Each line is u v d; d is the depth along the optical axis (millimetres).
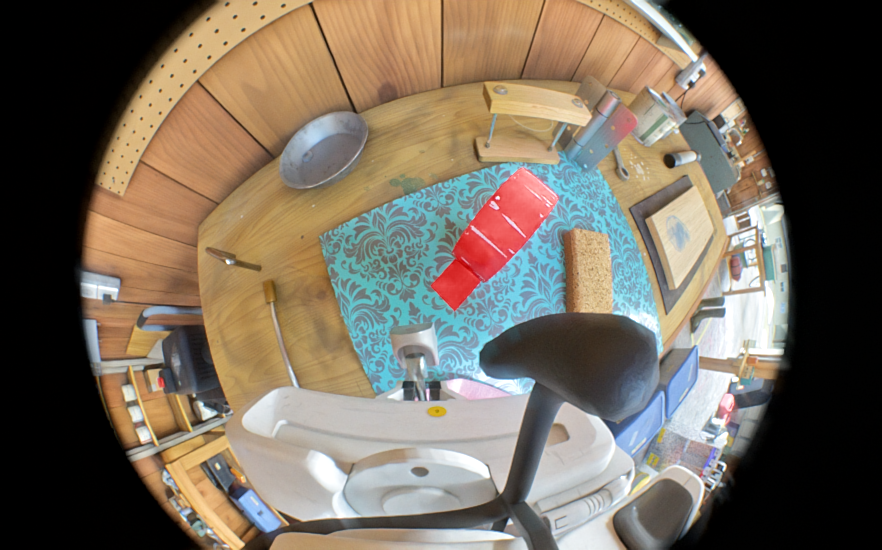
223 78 90
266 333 247
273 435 63
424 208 260
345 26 122
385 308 247
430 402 115
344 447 71
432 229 257
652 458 811
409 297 248
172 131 84
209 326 250
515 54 233
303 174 272
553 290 246
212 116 127
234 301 254
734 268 820
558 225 255
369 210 264
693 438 493
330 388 238
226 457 723
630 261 248
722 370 506
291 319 249
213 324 250
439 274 250
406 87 273
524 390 232
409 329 160
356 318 246
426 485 54
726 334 987
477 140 259
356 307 248
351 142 276
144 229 141
